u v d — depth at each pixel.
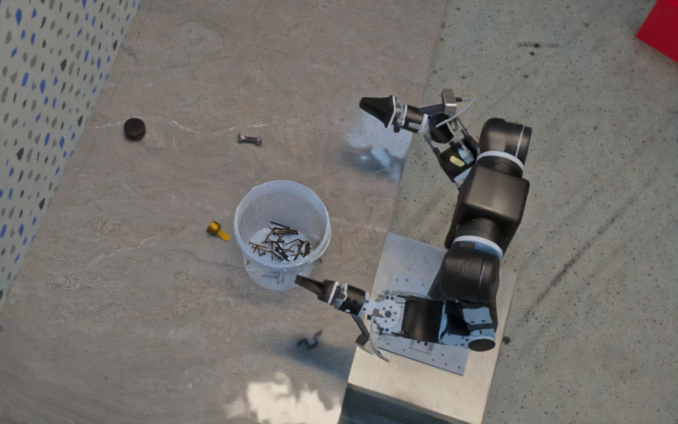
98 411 2.020
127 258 2.182
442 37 3.504
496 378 2.932
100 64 2.318
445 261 1.772
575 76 3.478
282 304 2.165
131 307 2.130
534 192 3.242
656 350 3.021
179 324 2.122
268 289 2.179
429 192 3.205
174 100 2.384
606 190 3.271
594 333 3.028
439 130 2.096
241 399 2.059
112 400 2.033
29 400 2.017
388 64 2.492
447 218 3.167
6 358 2.053
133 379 2.057
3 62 1.761
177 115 2.365
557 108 3.407
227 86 2.417
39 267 2.153
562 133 3.360
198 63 2.440
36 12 1.848
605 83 3.476
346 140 2.376
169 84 2.404
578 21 3.595
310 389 2.082
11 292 2.121
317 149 2.357
